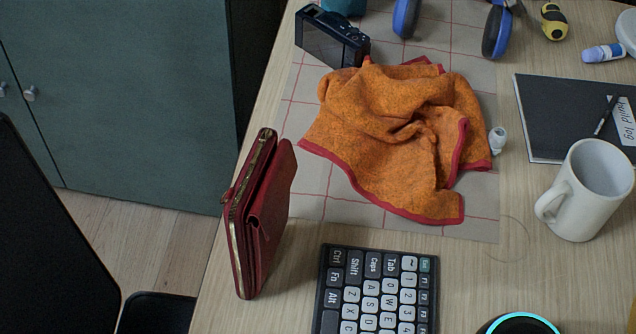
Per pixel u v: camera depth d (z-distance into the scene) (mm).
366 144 720
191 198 1387
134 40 1013
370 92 731
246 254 535
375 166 721
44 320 643
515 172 733
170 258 1460
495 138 714
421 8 906
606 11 941
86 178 1400
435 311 610
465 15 903
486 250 667
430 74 791
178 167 1296
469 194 709
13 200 575
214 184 1324
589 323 616
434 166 680
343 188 706
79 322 723
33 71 1118
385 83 725
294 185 706
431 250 664
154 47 1019
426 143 719
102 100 1156
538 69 844
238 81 1100
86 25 999
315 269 645
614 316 621
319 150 707
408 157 709
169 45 1010
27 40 1050
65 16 989
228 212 485
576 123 769
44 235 639
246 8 1061
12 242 567
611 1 960
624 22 894
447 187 706
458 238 675
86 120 1217
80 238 741
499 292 636
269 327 604
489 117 783
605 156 655
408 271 636
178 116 1158
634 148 749
